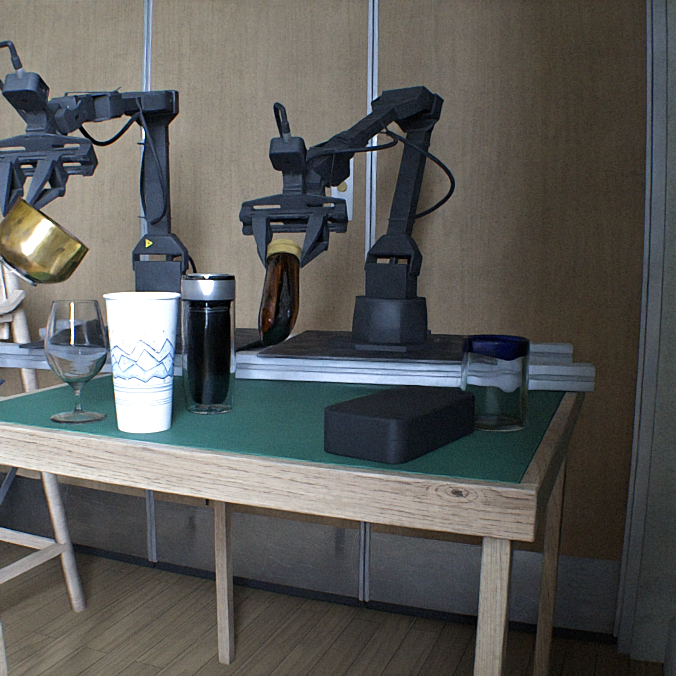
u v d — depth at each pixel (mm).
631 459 1701
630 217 1648
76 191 2142
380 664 1706
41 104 932
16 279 1766
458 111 1752
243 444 854
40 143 961
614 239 1665
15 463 911
